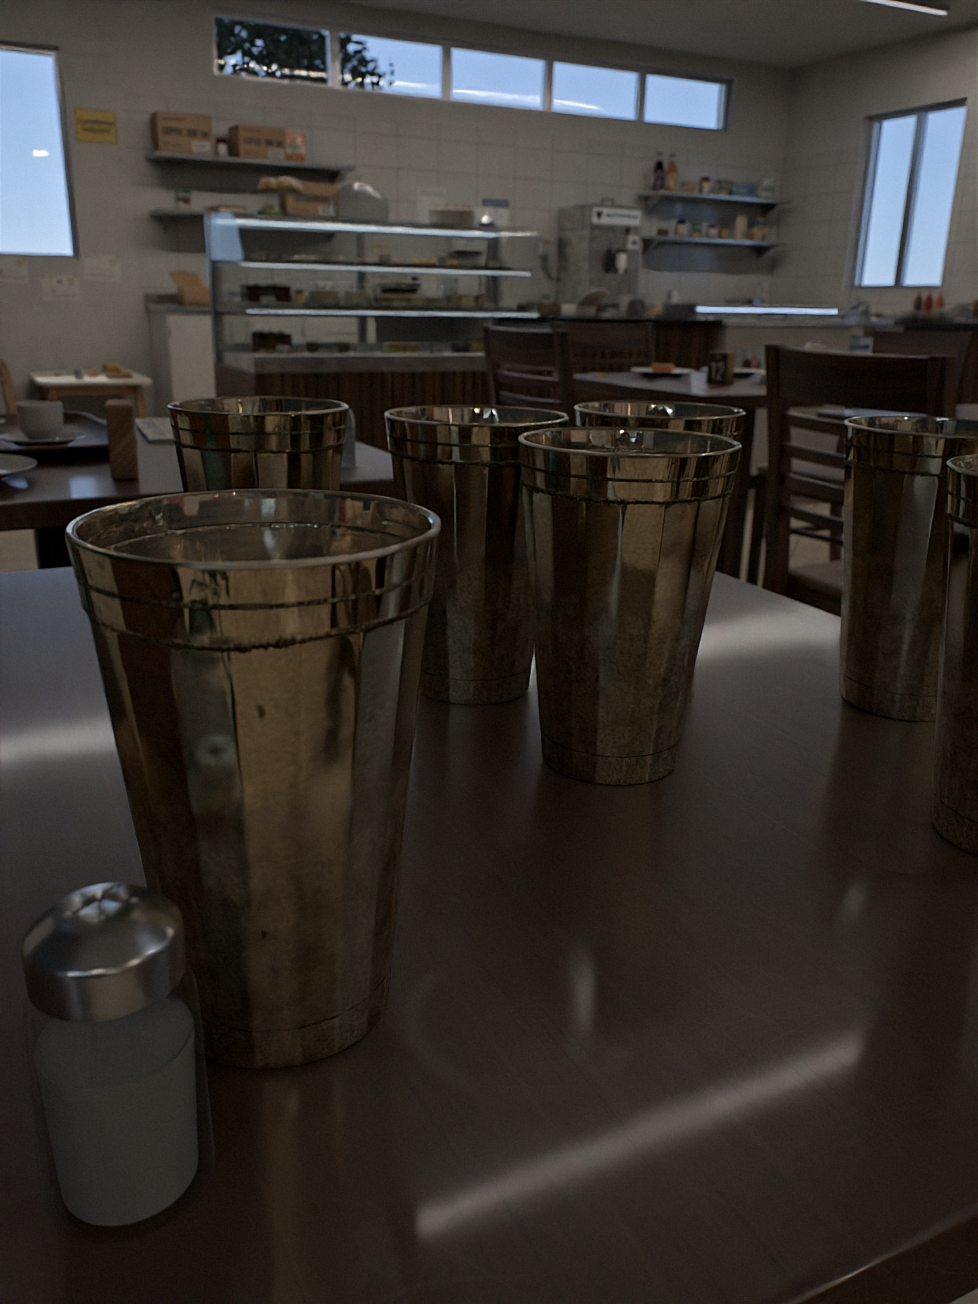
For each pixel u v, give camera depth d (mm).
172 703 258
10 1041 316
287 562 243
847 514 573
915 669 563
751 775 505
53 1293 237
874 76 7466
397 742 288
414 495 548
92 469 1338
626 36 7257
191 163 6421
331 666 259
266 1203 261
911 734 557
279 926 285
